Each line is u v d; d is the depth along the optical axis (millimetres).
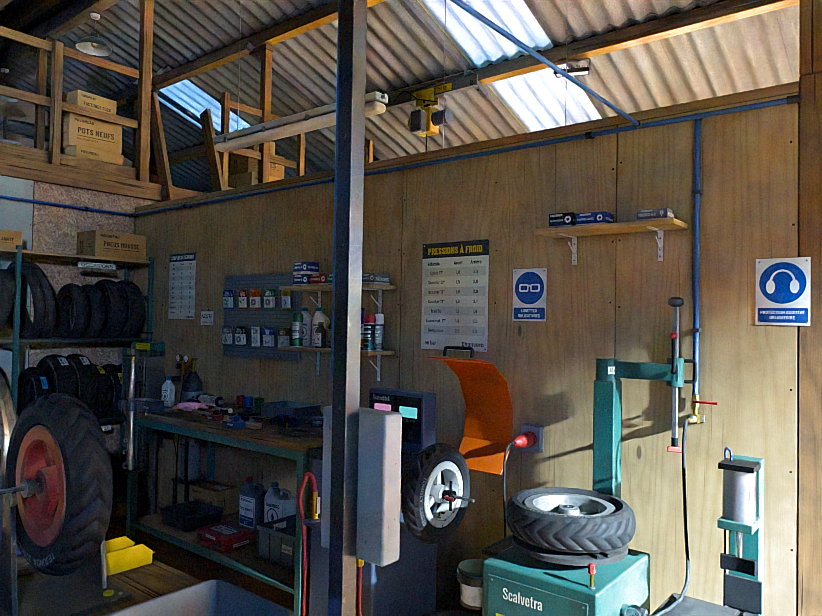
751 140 2502
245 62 7367
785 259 2415
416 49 6446
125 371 4736
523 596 2252
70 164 5112
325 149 8844
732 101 2548
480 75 6398
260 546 3500
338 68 1358
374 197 3735
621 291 2806
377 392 3275
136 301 4924
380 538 1284
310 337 3919
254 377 4380
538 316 3051
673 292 2669
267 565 3390
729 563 2235
